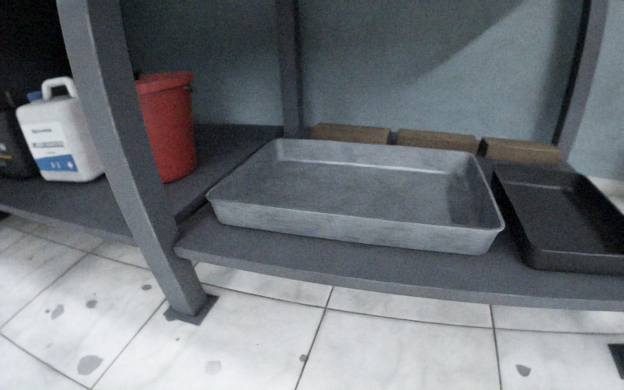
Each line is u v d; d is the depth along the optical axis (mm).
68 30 260
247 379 422
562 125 750
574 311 497
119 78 311
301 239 464
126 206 394
